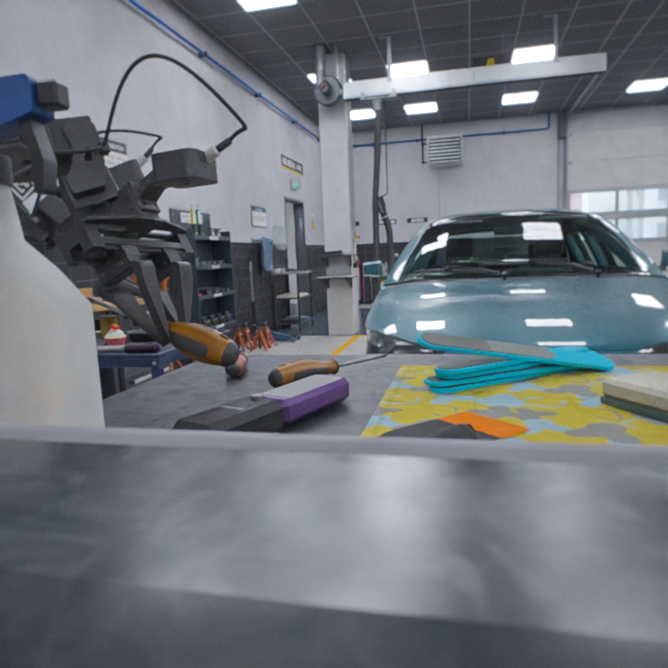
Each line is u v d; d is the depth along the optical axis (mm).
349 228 7863
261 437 140
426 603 73
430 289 3336
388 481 113
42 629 80
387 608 73
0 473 127
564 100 10582
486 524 94
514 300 2939
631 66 8685
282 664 71
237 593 77
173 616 77
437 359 786
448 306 2969
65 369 346
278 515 100
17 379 338
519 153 11790
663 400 462
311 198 11233
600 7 6461
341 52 7537
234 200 7529
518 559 83
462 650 68
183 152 480
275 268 9078
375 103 7204
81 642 78
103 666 76
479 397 571
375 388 633
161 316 506
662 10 6605
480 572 80
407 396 588
